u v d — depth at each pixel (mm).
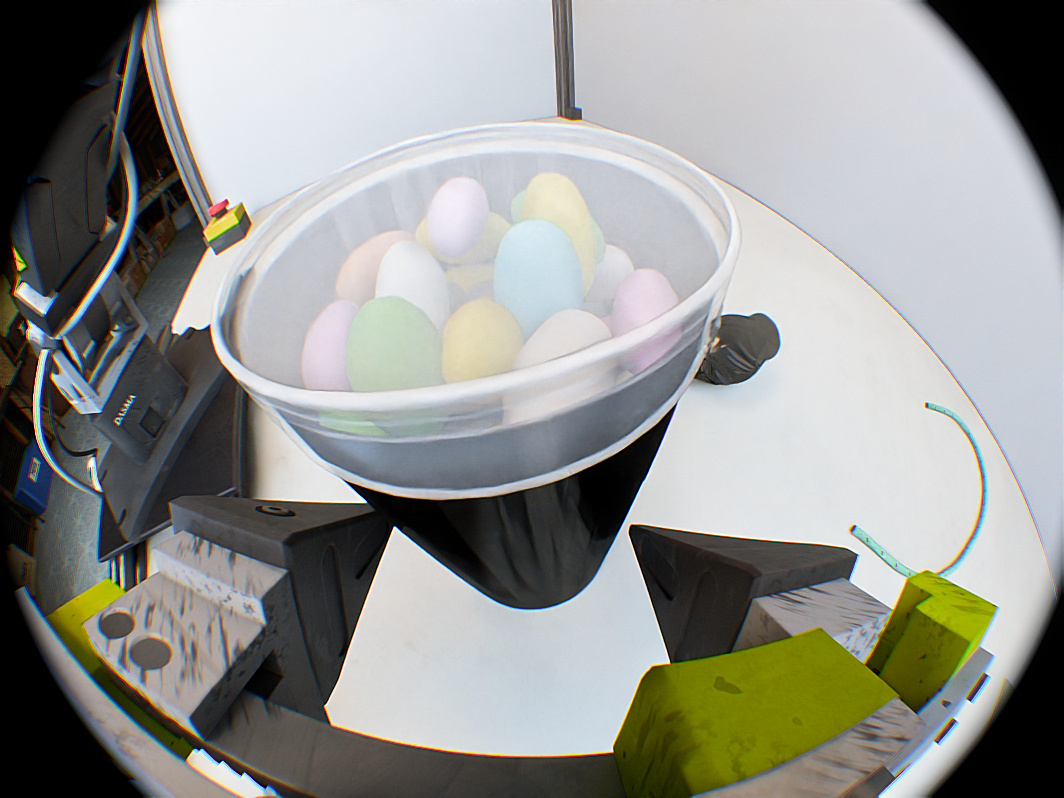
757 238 350
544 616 163
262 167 482
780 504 185
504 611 165
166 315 1853
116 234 87
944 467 175
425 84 522
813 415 217
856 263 316
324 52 374
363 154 580
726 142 405
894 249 255
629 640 153
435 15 407
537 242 54
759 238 351
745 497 190
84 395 105
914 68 99
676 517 188
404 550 184
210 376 208
